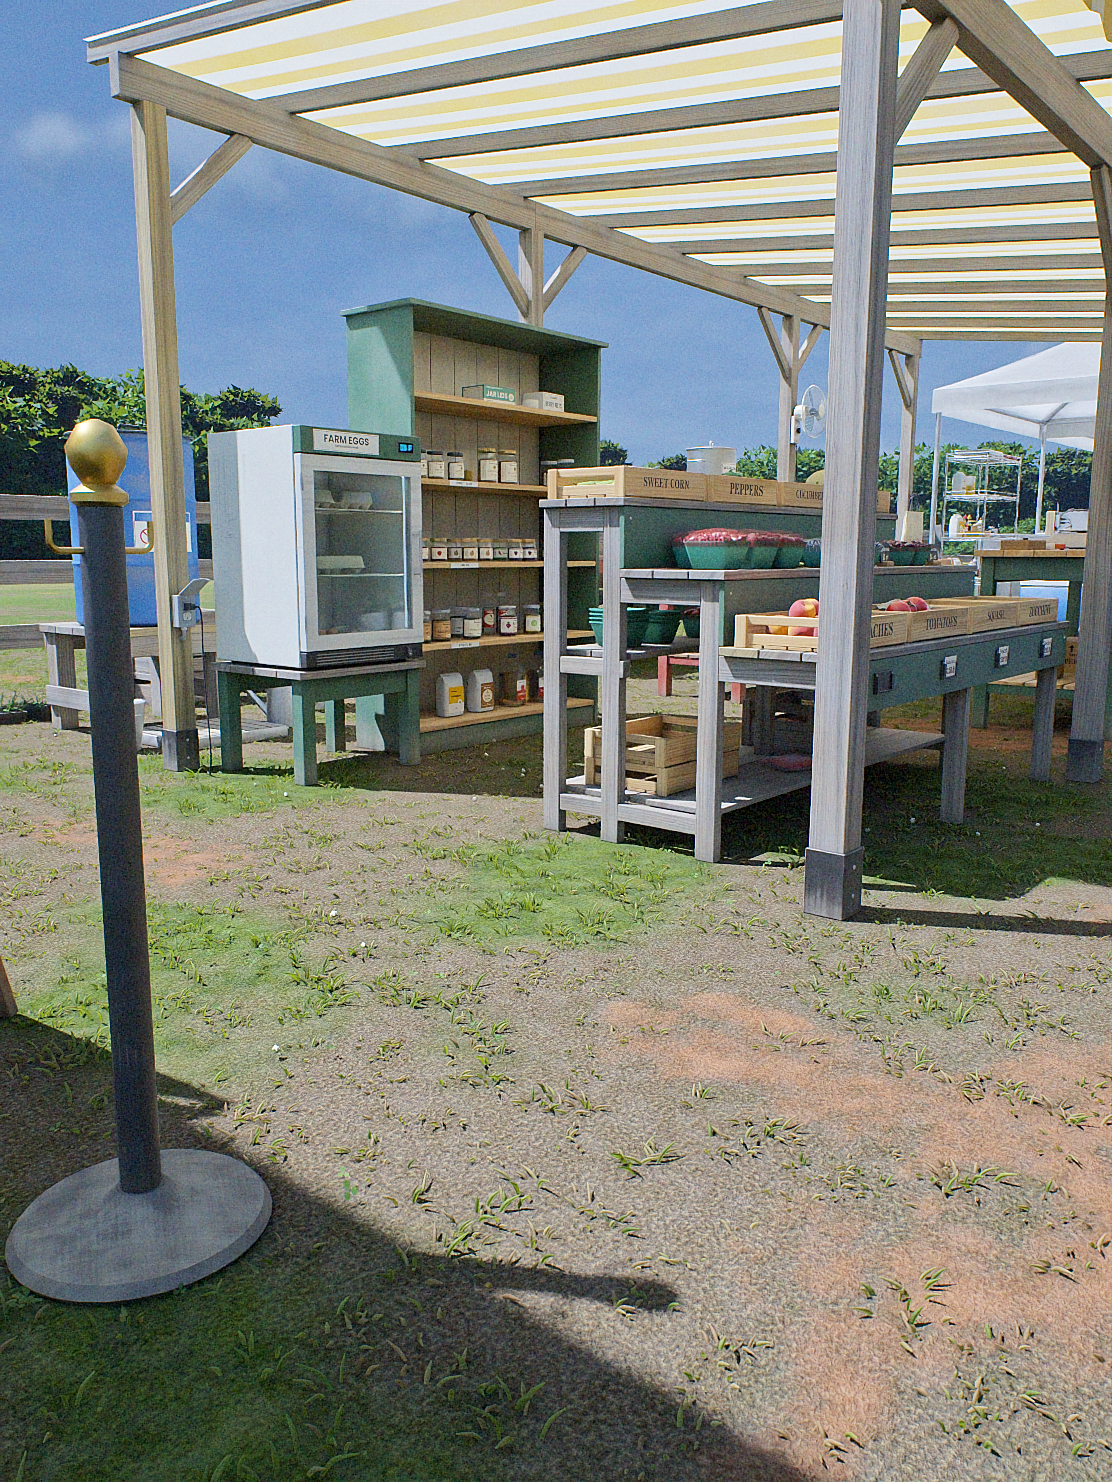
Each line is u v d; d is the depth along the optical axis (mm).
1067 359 10053
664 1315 1282
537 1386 1144
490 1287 1330
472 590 5410
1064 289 6610
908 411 9292
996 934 2560
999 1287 1332
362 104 4508
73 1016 2097
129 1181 1412
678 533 3381
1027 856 3213
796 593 3295
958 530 10522
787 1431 1113
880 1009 2139
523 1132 1684
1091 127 3476
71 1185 1491
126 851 1347
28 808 3775
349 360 4700
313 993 2208
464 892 2862
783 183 5014
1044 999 2189
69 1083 1834
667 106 4188
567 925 2613
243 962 2373
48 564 6504
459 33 3603
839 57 3481
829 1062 1917
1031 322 8053
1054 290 6645
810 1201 1507
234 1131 1684
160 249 4120
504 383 5427
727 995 2204
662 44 3393
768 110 3944
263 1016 2099
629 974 2312
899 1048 1972
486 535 5444
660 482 3298
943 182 4782
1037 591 10012
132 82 3990
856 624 2549
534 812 3737
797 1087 1827
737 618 2987
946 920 2656
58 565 6549
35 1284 1312
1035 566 5294
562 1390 1167
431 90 4034
